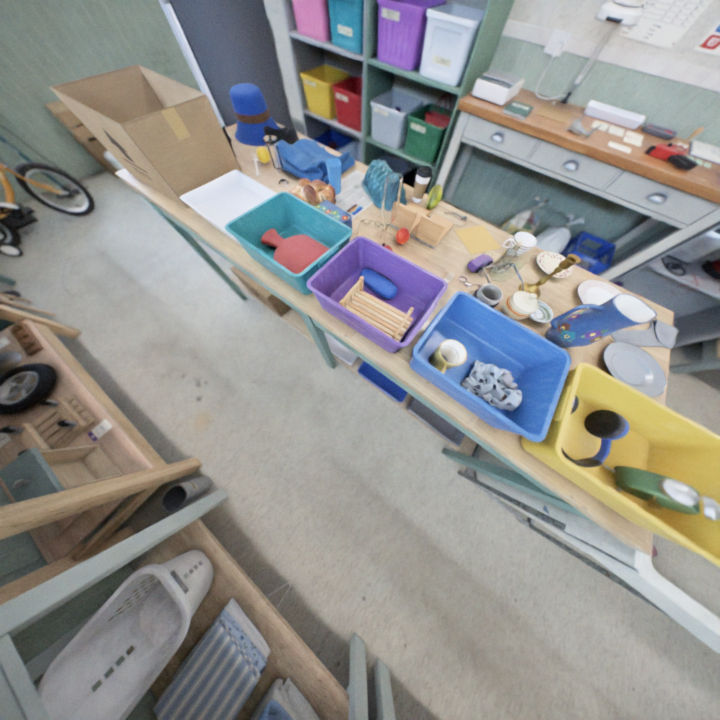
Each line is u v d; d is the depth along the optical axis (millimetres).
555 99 1221
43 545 798
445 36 1106
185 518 819
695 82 970
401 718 824
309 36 1466
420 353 538
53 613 723
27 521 537
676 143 1035
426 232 677
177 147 623
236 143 918
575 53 1092
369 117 1635
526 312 539
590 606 985
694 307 1538
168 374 1332
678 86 1000
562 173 1143
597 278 689
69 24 1636
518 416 443
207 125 651
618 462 454
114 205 1952
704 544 338
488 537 1073
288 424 1246
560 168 1133
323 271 505
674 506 358
